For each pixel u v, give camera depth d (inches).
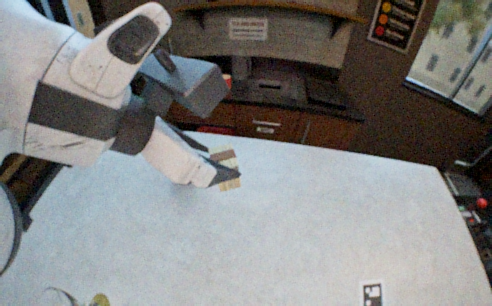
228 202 16.33
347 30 32.96
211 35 42.03
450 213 12.42
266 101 32.14
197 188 17.43
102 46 2.17
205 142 22.54
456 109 34.08
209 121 39.05
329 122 32.79
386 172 18.49
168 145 4.55
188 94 3.44
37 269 7.86
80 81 2.05
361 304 8.58
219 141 22.66
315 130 35.23
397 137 54.00
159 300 9.42
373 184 17.26
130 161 20.02
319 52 40.23
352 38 34.32
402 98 41.68
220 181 6.81
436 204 13.87
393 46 30.79
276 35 39.38
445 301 5.92
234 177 8.94
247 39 41.68
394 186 16.78
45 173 55.15
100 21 37.15
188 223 14.62
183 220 14.81
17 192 37.92
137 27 2.51
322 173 18.76
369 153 64.63
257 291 10.50
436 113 39.47
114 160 20.11
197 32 41.58
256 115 35.44
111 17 36.39
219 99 4.26
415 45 27.84
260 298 10.09
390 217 13.92
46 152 2.05
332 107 31.63
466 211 15.72
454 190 49.52
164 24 2.92
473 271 6.36
